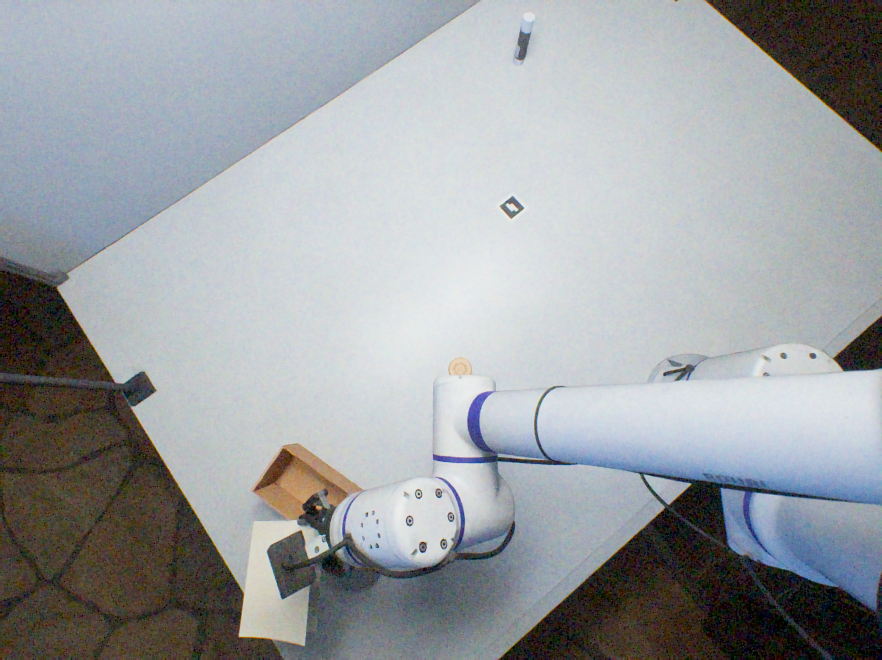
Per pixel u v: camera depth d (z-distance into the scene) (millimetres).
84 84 702
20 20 593
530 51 1093
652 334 931
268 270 977
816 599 1379
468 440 539
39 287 1759
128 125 800
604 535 846
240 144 1002
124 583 1516
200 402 915
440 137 1044
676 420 316
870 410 233
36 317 1731
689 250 971
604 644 1451
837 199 992
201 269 980
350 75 1048
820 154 1017
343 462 884
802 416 256
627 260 969
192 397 917
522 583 830
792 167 1011
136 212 970
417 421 899
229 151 998
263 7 785
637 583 1489
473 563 839
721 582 1486
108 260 988
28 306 1742
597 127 1043
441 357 928
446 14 1091
